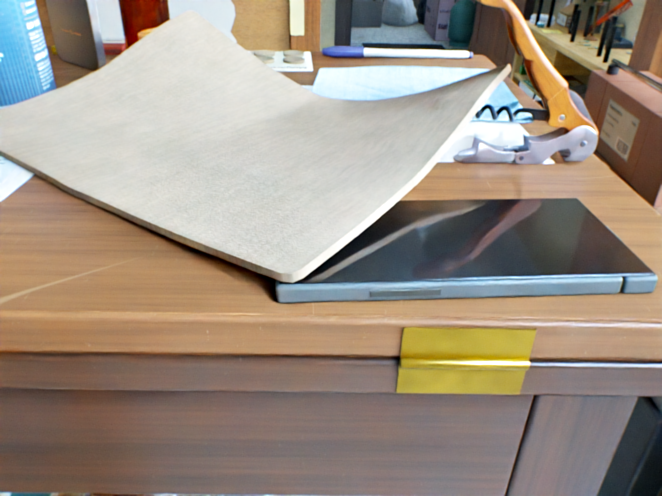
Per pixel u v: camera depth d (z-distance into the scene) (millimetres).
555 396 256
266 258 222
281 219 248
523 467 282
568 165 346
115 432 267
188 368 223
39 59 410
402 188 259
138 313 212
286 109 411
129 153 334
